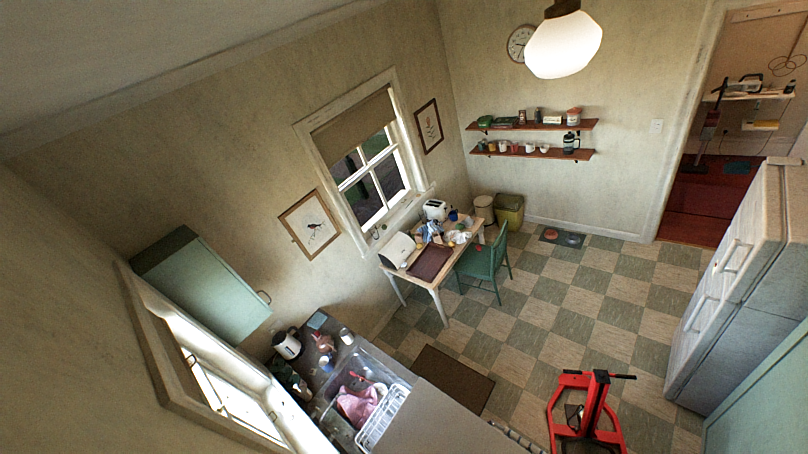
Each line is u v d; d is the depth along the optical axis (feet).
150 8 0.967
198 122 5.340
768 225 3.768
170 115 5.027
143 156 4.887
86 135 4.365
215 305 5.307
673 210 10.686
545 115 9.088
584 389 7.359
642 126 7.989
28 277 1.953
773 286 3.947
